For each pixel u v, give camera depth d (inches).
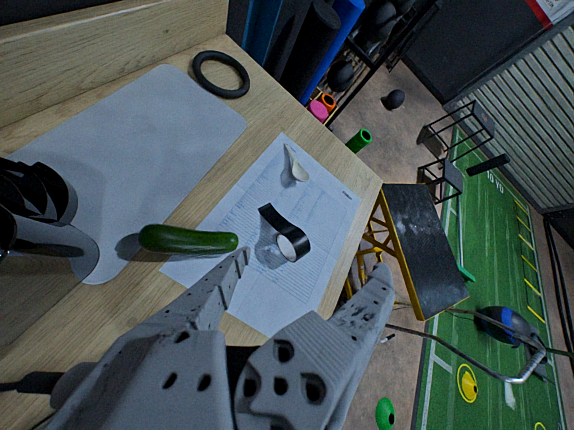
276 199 17.24
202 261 13.32
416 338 64.90
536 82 109.07
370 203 22.33
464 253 92.22
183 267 12.75
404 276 37.41
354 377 2.01
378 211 75.92
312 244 17.42
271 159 18.31
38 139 11.50
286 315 14.60
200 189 14.73
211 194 14.96
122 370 1.98
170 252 11.39
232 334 12.79
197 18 16.77
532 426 75.69
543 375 88.23
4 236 7.83
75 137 12.29
